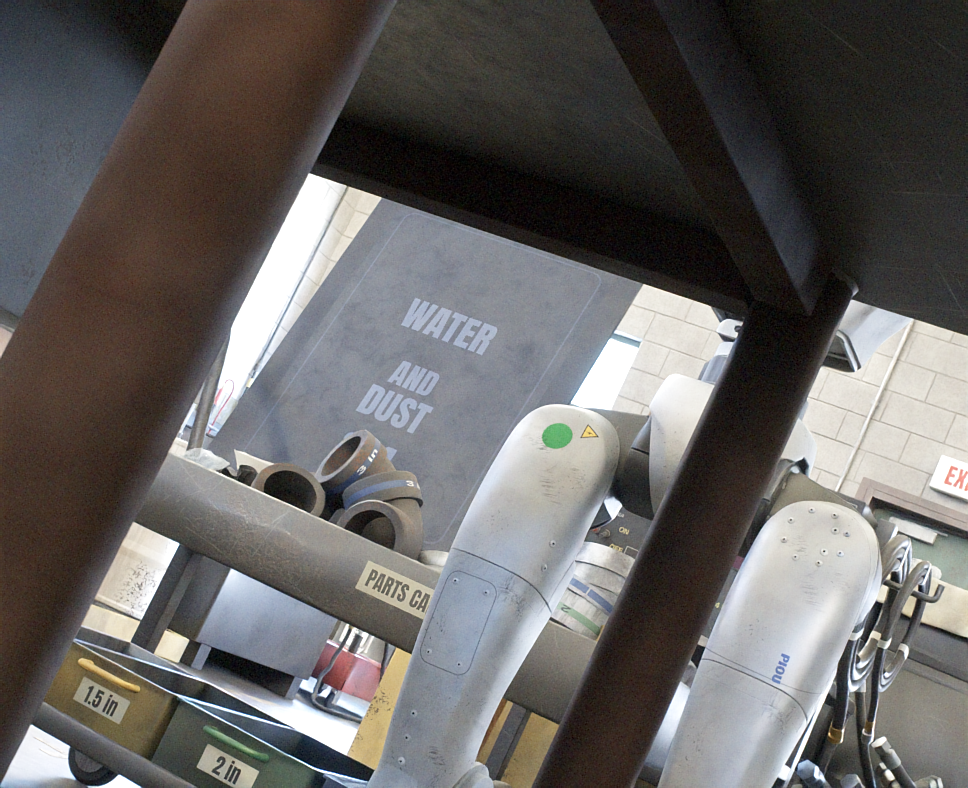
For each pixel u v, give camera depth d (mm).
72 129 1163
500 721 4358
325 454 2841
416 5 974
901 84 788
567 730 1052
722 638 1264
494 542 1348
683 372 10391
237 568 2237
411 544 2197
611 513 1422
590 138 1060
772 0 765
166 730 2303
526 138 1118
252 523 2250
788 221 974
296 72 513
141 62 1200
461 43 1001
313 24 514
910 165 874
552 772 1046
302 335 2989
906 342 9942
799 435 1348
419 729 1340
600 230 1161
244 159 508
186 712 2297
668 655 1050
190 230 502
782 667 1240
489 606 1333
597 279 2897
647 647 1047
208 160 504
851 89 818
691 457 1080
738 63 828
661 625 1050
